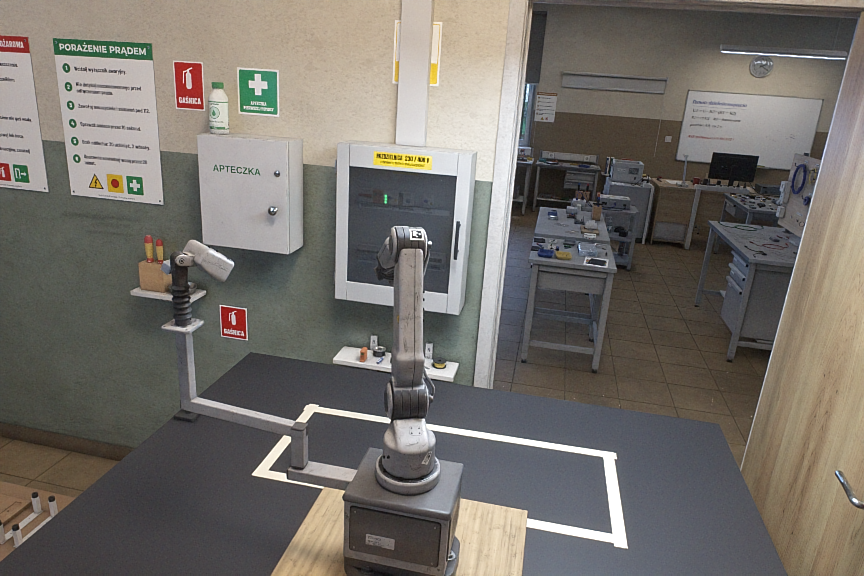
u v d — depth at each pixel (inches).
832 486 58.28
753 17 326.41
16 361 110.97
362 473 46.29
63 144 95.30
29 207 100.20
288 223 85.78
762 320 169.15
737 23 328.81
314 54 83.00
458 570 48.90
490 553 50.90
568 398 146.69
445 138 82.77
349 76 82.92
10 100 94.66
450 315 90.44
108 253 99.68
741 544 54.34
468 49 78.72
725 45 305.51
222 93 84.12
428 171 79.52
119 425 110.41
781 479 71.86
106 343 105.37
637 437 70.37
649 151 357.66
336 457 63.04
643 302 218.11
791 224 192.40
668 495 60.45
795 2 69.43
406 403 44.97
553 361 166.08
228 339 99.86
